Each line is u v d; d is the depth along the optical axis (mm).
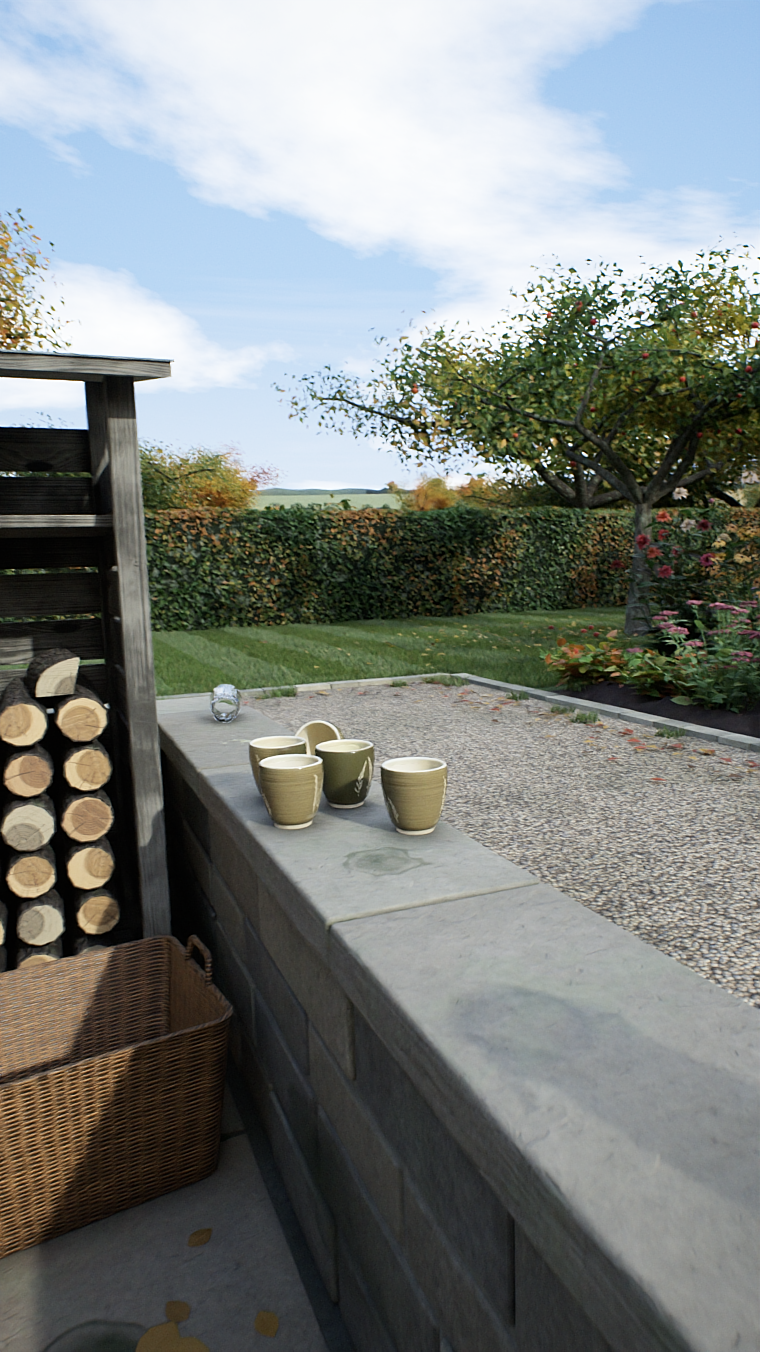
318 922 873
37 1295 1078
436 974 727
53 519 1565
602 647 5231
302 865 1006
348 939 803
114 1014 1480
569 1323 522
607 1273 433
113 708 2032
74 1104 1141
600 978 711
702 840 2439
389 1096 804
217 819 1369
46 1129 1128
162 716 2093
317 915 875
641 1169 487
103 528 1661
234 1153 1330
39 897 1636
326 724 1430
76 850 1620
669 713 4321
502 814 2754
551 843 2455
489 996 688
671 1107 541
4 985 1392
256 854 1120
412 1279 795
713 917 1915
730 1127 520
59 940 1731
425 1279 756
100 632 2031
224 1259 1125
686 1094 554
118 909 1659
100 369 1381
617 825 2602
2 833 1559
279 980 1188
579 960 745
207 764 1552
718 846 2384
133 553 1530
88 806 1615
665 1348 393
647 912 1954
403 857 1022
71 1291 1082
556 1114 538
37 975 1417
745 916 1915
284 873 992
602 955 753
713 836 2471
